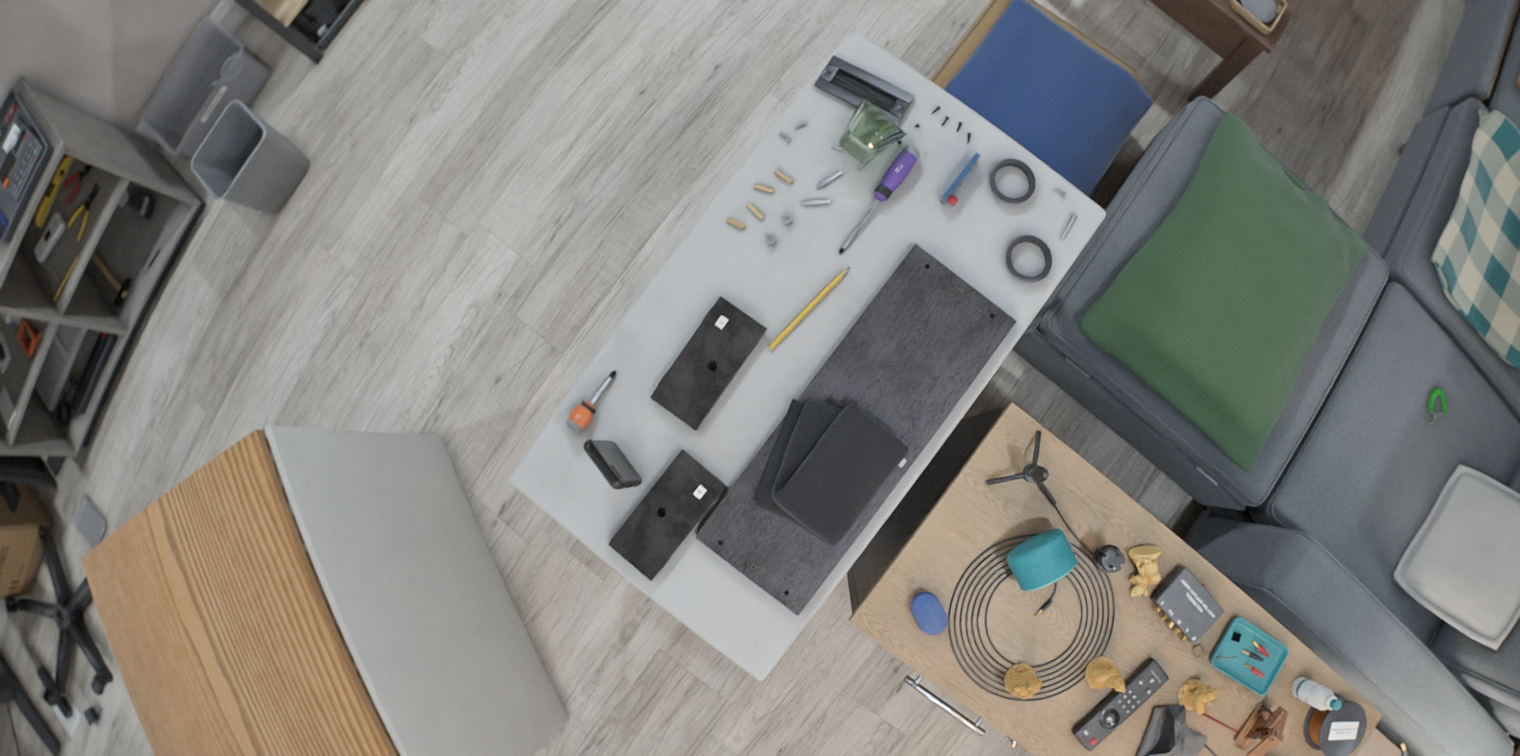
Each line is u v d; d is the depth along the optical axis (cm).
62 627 193.7
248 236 206.6
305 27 208.2
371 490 157.5
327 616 126.6
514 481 130.7
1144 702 126.6
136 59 176.8
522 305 205.9
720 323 129.7
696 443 130.9
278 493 126.8
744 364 131.2
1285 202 154.5
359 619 133.1
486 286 206.0
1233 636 128.2
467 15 208.3
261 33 208.6
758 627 130.1
